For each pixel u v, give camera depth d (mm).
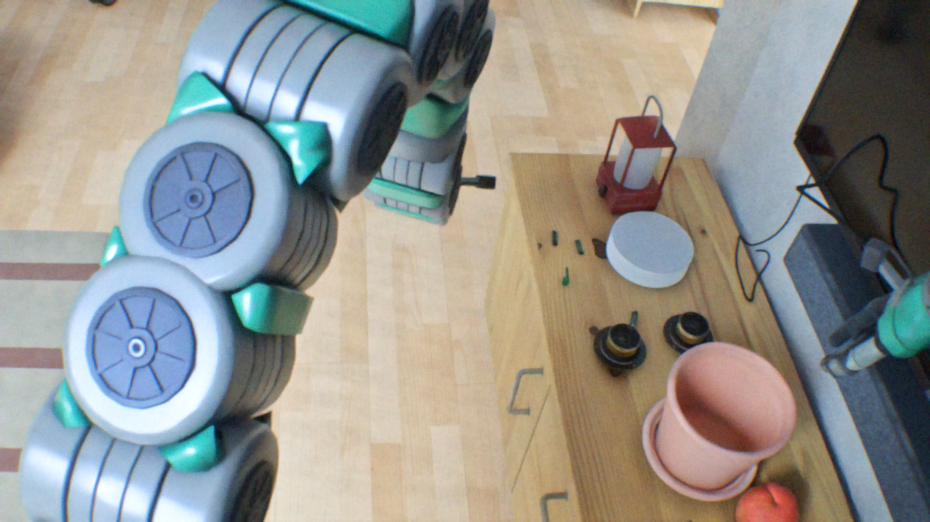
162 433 355
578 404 1133
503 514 1552
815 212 1224
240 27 390
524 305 1404
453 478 1597
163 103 2319
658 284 1294
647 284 1295
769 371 1022
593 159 1513
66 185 2046
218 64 388
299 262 410
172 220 367
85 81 2362
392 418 1679
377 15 405
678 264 1292
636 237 1325
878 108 946
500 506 1564
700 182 1502
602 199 1438
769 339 1251
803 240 1096
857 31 983
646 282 1292
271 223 364
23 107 2251
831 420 1166
